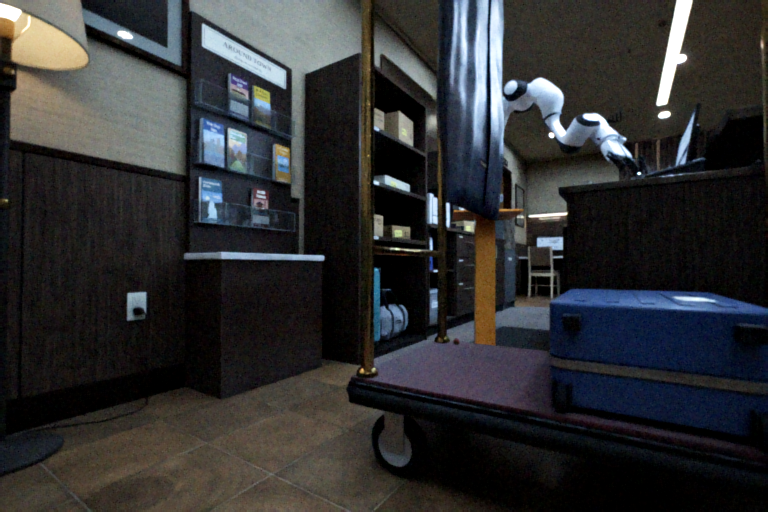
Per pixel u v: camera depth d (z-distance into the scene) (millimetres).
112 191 1449
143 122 1551
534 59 3771
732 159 1630
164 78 1623
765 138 979
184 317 1681
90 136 1397
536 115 5185
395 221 2917
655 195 1313
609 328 707
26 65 1229
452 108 916
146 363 1470
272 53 2123
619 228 1372
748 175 1178
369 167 1004
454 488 915
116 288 1457
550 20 3171
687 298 810
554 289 7134
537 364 1114
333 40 2569
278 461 1041
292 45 2251
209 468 1004
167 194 1623
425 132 2781
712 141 1417
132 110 1517
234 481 944
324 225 2223
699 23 3216
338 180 2167
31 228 1252
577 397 734
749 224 1177
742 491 570
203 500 867
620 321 698
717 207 1220
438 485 928
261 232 2002
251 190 1940
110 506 846
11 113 1219
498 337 2826
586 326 728
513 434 743
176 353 1649
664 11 3063
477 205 1089
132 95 1518
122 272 1475
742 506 844
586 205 1434
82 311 1366
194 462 1035
